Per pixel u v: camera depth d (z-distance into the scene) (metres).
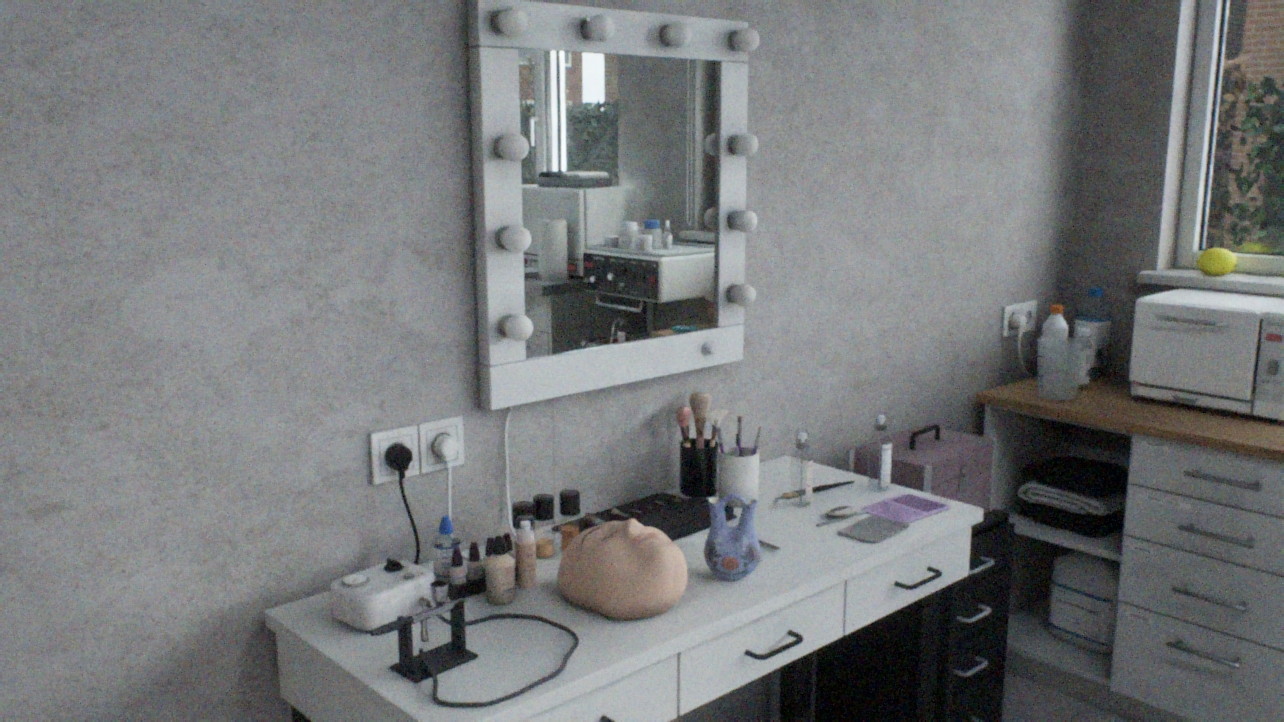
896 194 2.598
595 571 1.605
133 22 1.422
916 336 2.742
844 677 2.489
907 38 2.538
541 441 1.981
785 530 1.975
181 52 1.468
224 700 1.644
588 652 1.512
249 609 1.650
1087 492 2.847
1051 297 3.180
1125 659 2.725
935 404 2.847
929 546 2.001
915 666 2.343
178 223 1.498
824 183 2.413
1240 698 2.534
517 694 1.391
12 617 1.429
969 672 2.423
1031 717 2.817
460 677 1.443
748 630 1.682
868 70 2.458
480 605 1.663
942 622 2.143
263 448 1.627
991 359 3.004
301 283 1.629
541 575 1.776
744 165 2.175
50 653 1.467
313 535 1.703
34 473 1.422
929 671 2.368
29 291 1.387
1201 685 2.595
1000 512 2.545
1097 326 3.037
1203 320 2.620
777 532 1.965
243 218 1.557
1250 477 2.451
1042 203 3.066
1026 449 3.091
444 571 1.744
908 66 2.556
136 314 1.478
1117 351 3.159
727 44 2.094
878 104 2.501
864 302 2.575
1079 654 2.922
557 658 1.494
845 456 2.614
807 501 2.093
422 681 1.432
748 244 2.276
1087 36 3.098
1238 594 2.505
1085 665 2.862
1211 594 2.549
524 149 1.749
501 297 1.827
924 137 2.640
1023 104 2.922
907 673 2.357
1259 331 2.813
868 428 2.661
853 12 2.394
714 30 2.066
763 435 2.398
